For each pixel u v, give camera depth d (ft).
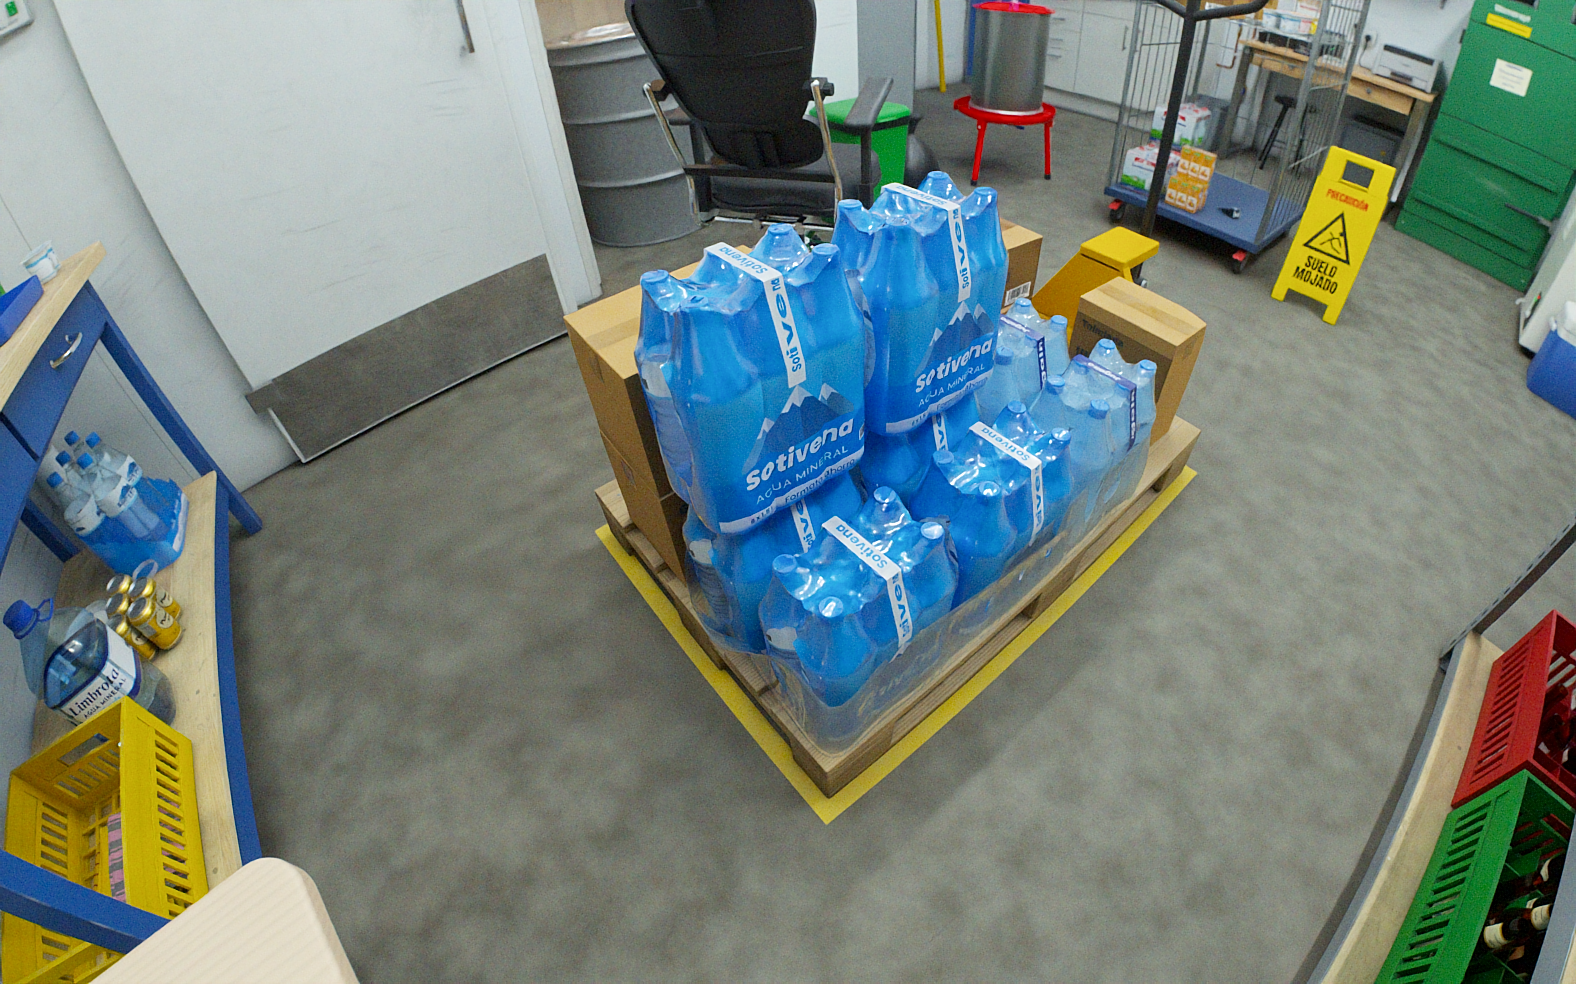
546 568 4.662
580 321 3.192
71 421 4.001
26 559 3.489
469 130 5.109
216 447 5.137
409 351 5.876
